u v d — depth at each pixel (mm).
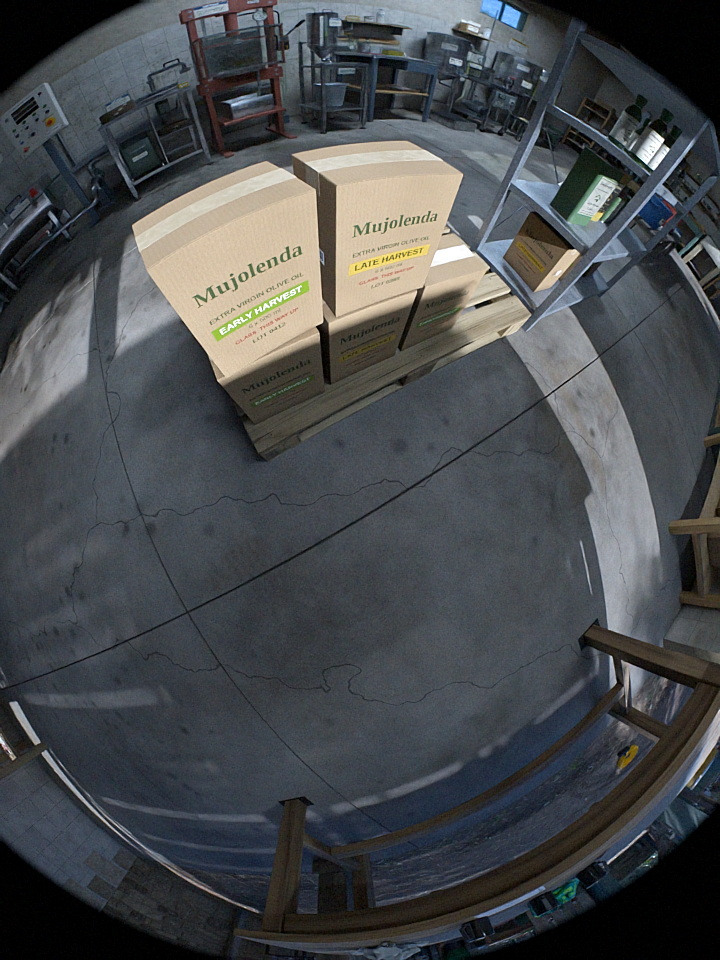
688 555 913
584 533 935
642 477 982
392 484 952
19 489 902
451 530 931
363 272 455
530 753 754
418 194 309
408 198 313
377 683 840
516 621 879
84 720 714
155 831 542
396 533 927
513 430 993
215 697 810
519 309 935
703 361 1205
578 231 583
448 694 831
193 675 822
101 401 981
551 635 866
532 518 942
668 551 920
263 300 403
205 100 798
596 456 989
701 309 1414
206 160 1341
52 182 672
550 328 1086
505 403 1010
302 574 900
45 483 914
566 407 1019
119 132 809
